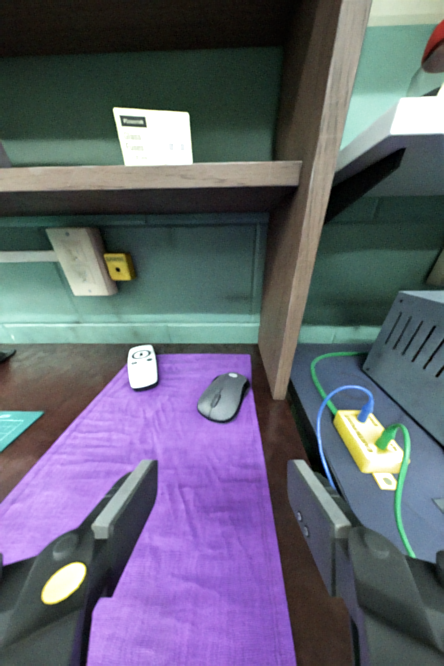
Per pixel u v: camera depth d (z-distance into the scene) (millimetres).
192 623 115
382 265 354
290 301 201
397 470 184
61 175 172
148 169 169
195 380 321
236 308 406
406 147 144
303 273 185
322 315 410
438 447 212
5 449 216
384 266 355
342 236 331
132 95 251
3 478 189
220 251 348
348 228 324
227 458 203
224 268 363
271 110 255
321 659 105
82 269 331
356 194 196
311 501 67
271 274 292
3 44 217
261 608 119
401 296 259
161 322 429
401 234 327
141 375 303
